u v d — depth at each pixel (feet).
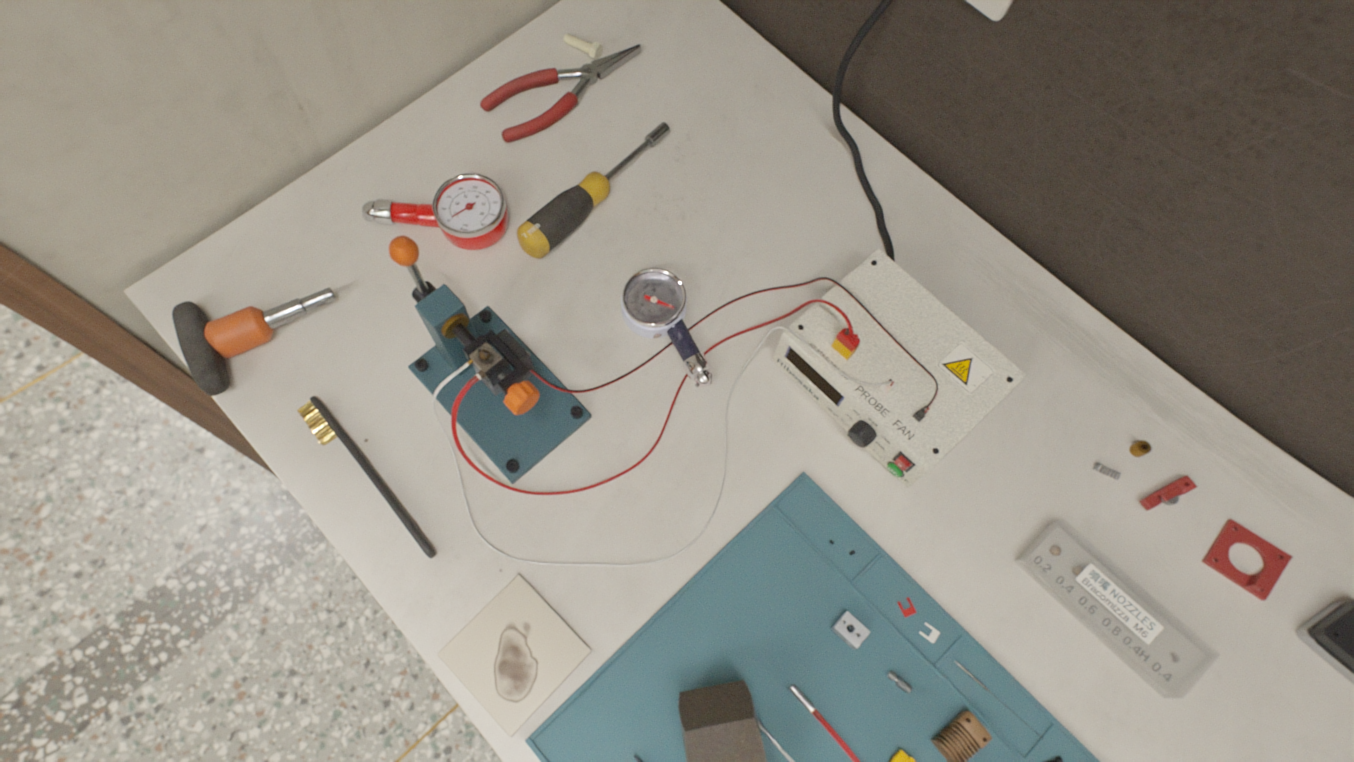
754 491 2.225
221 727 4.316
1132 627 2.053
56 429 4.845
